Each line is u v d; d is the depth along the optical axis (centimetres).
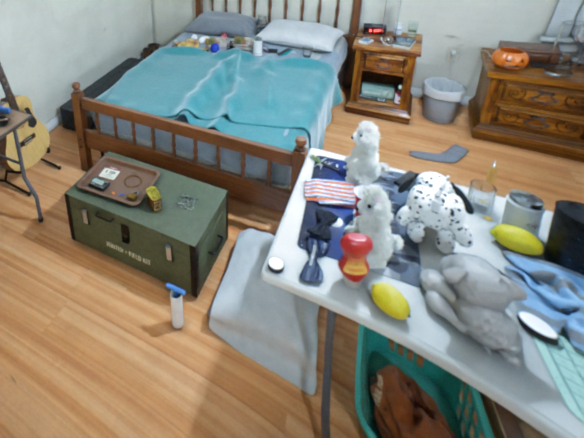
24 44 329.0
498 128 313.2
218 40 376.8
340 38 374.6
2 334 209.3
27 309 219.7
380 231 140.8
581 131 293.6
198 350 196.0
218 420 174.0
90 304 219.5
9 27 314.4
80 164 322.0
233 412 175.9
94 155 330.7
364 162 175.7
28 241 259.3
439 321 129.2
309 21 402.2
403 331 126.4
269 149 228.9
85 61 395.9
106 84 395.1
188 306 215.0
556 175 288.0
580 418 117.3
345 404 178.2
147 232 218.6
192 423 173.7
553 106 294.1
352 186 173.0
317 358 191.1
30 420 179.2
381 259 142.7
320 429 172.1
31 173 316.8
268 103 279.6
